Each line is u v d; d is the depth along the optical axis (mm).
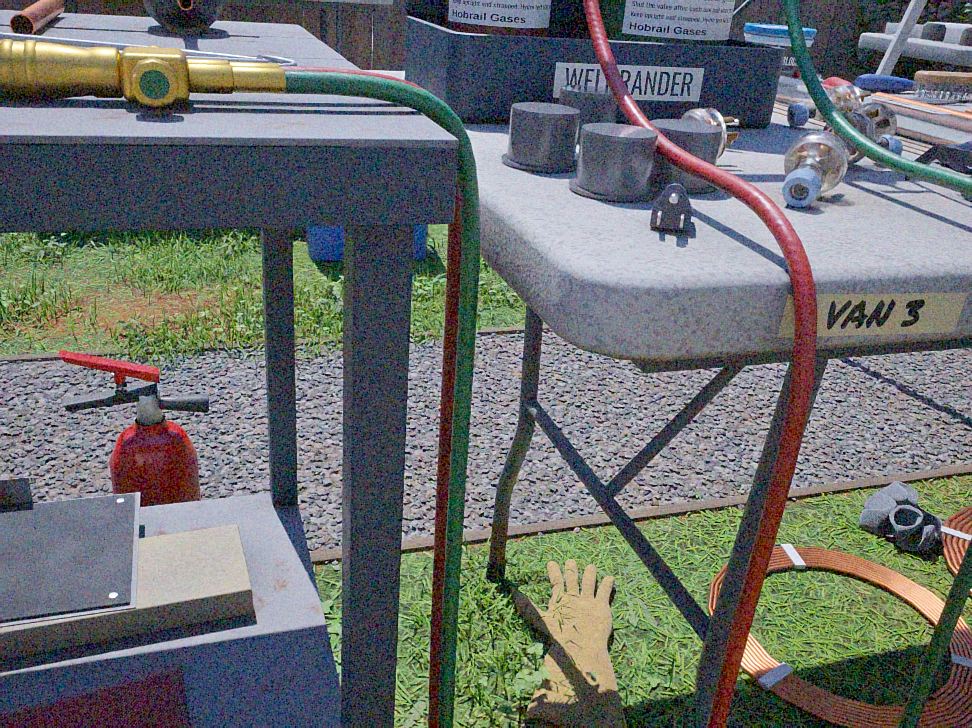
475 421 1837
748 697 1194
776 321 461
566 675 1178
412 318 2275
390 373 460
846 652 1288
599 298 441
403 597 1326
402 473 489
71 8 3122
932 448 1887
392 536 506
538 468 1686
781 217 465
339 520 1490
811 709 1168
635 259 458
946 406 2068
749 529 706
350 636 528
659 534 1523
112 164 362
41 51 400
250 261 2563
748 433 1888
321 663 831
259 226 392
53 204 362
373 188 400
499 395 1957
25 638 805
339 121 421
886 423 1979
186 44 660
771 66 849
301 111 438
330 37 3678
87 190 364
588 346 454
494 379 2038
